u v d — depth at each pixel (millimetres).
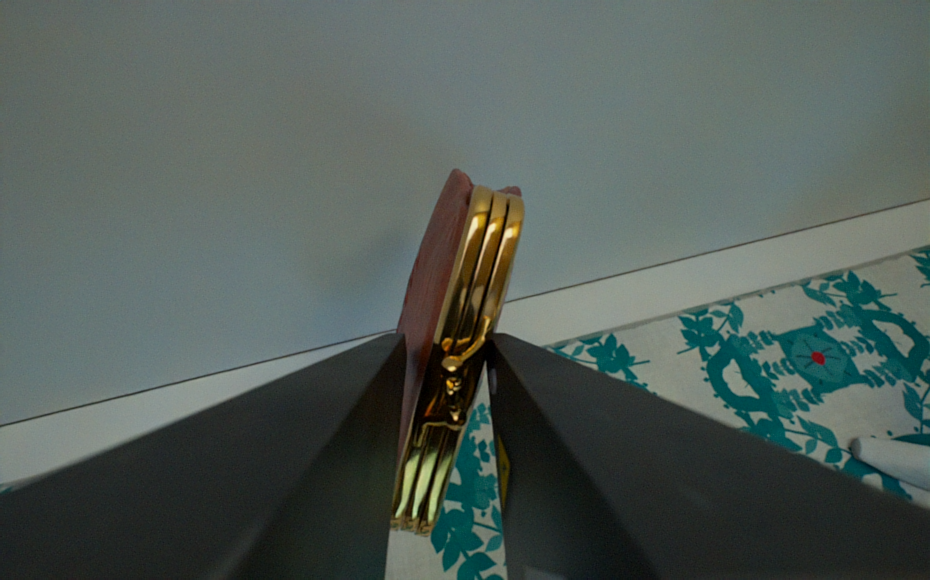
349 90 142
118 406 281
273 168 161
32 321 200
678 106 188
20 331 203
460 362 85
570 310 307
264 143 151
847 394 263
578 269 299
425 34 133
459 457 252
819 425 253
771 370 274
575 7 138
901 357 275
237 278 211
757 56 175
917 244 327
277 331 265
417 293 125
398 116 156
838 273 314
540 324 302
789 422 255
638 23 149
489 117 167
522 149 186
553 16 139
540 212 229
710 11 152
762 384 269
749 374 273
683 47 162
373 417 62
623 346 288
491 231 92
